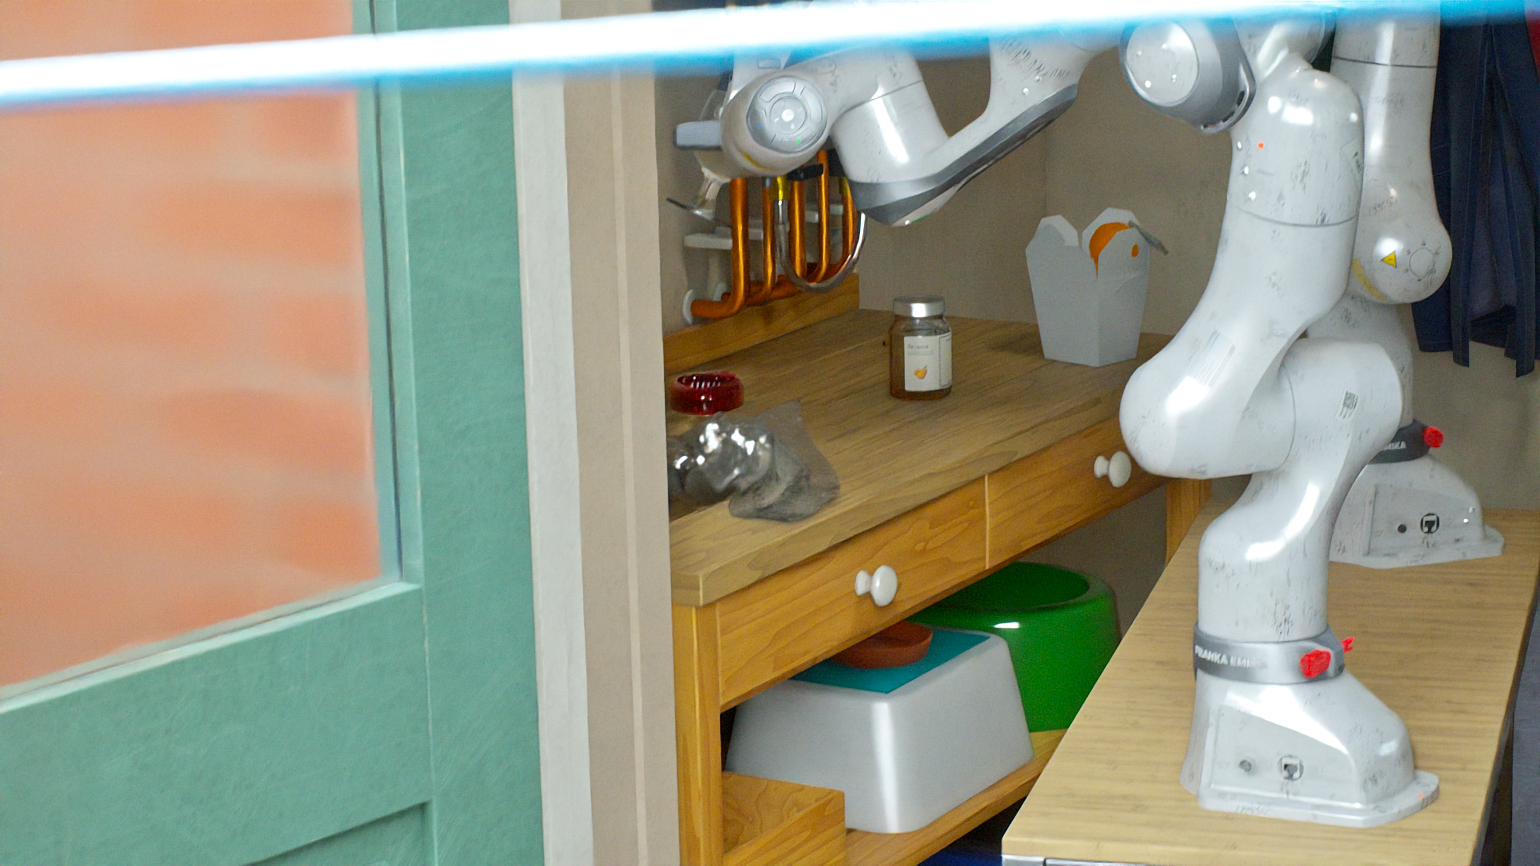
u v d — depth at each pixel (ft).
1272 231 9.928
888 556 12.260
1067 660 13.932
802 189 14.326
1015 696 13.506
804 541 11.684
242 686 7.711
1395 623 12.135
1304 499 10.284
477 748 8.275
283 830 7.853
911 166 10.729
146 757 7.534
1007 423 13.052
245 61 1.282
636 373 10.817
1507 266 15.376
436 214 7.966
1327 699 10.306
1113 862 10.113
